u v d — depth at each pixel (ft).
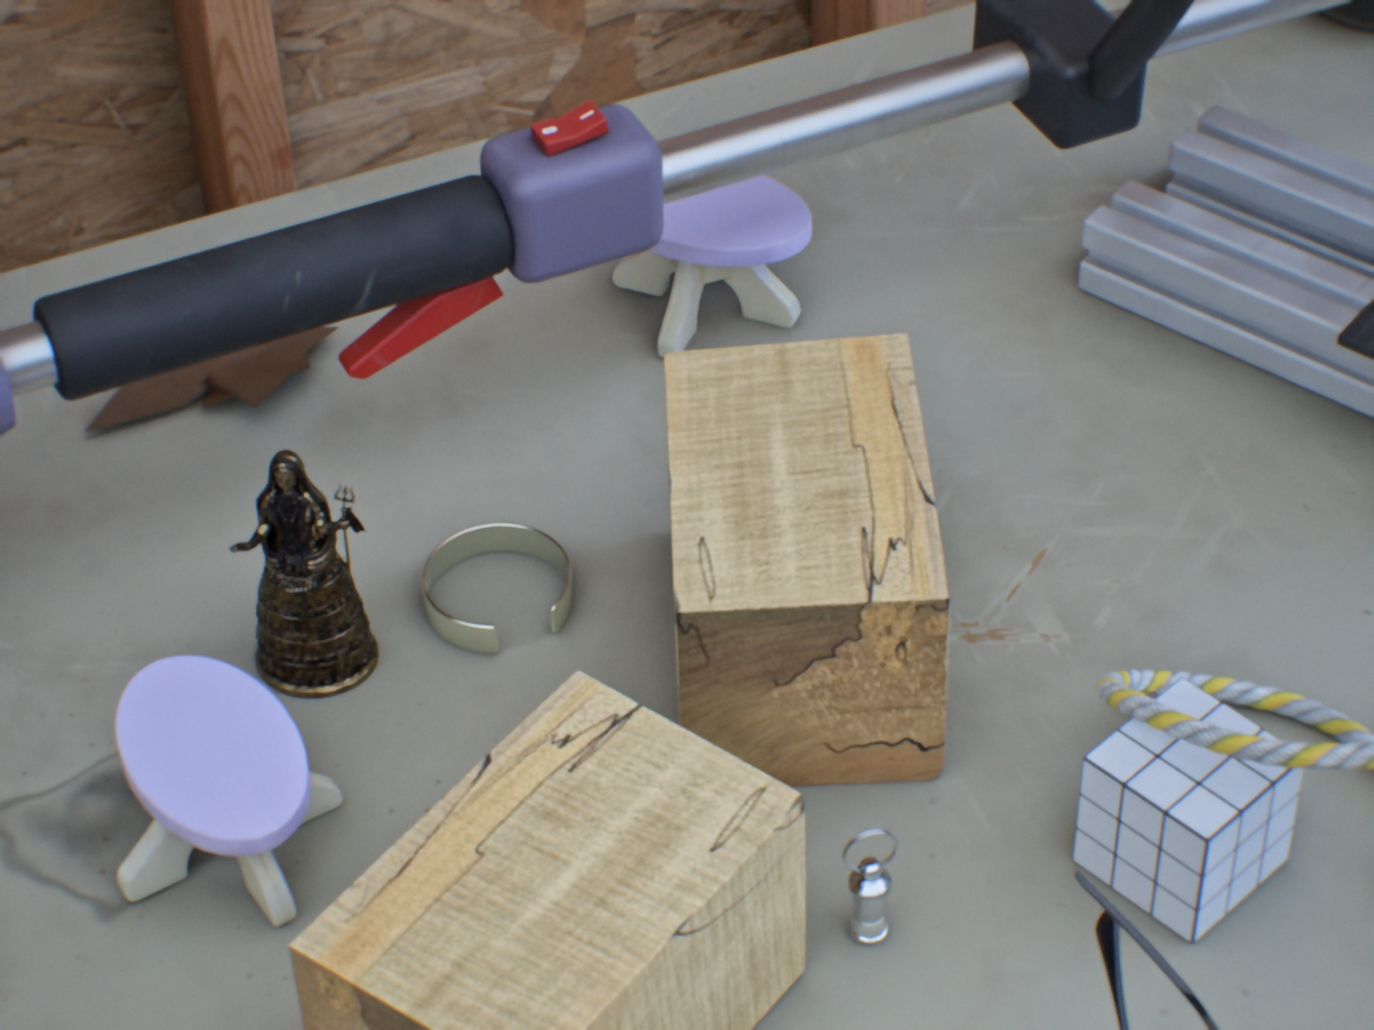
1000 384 4.125
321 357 4.216
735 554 3.415
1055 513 3.921
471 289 3.828
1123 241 4.162
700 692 3.442
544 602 3.821
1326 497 3.928
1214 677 3.631
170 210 5.574
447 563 3.864
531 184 3.712
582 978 2.954
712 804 3.124
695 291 4.184
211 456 4.060
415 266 3.704
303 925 3.425
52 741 3.660
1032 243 4.368
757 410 3.607
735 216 4.132
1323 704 3.642
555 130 3.747
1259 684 3.672
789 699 3.456
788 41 5.954
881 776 3.556
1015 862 3.465
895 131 3.977
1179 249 4.131
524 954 2.978
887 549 3.410
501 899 3.032
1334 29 4.775
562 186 3.728
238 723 3.418
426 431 4.086
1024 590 3.811
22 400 4.164
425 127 5.704
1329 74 4.678
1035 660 3.715
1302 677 3.678
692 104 4.669
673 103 4.672
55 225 5.485
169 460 4.056
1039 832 3.499
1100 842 3.397
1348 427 4.034
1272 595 3.790
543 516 3.947
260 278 3.629
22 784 3.607
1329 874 3.437
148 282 3.601
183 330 3.601
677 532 3.448
